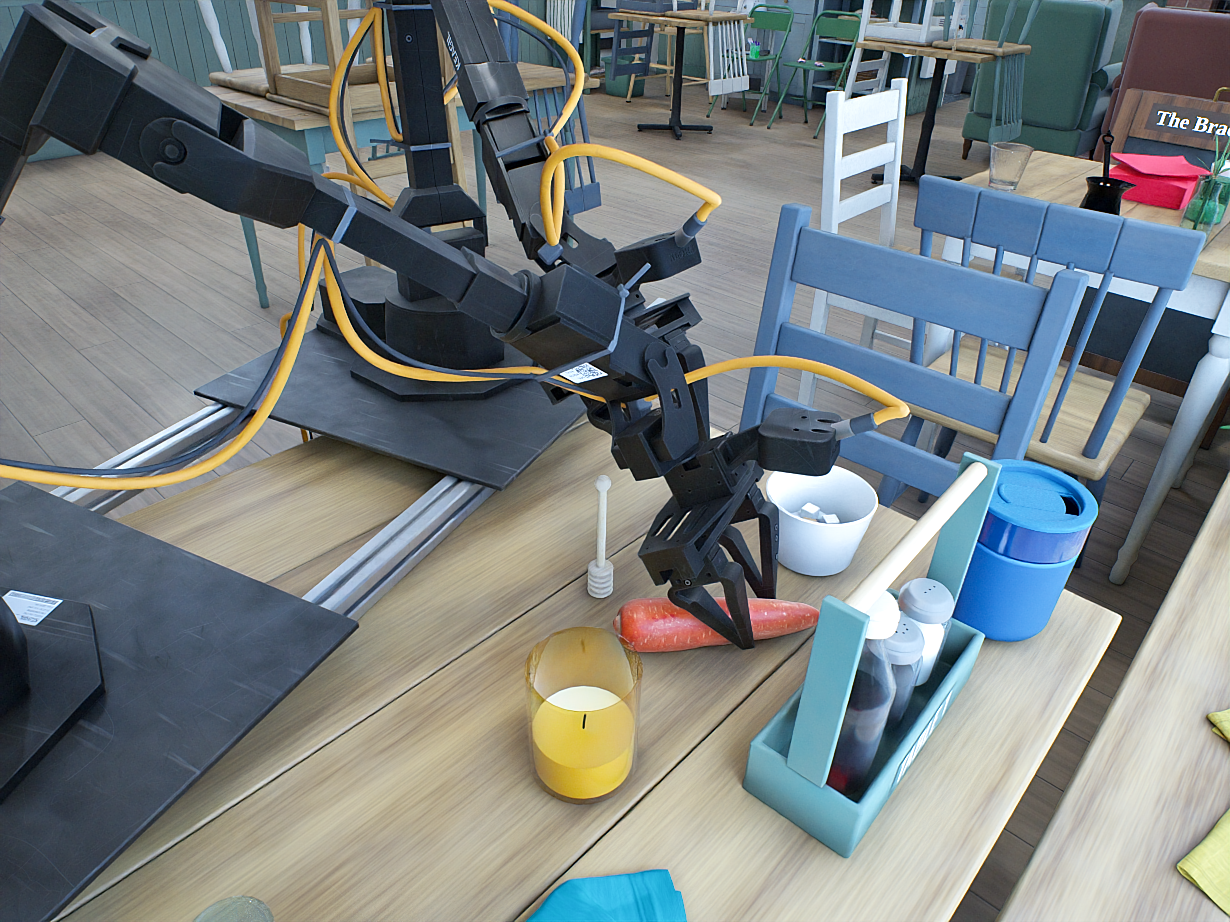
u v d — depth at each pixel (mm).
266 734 538
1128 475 2225
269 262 3413
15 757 463
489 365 898
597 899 447
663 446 540
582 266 627
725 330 2955
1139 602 1790
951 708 574
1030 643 630
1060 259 1255
